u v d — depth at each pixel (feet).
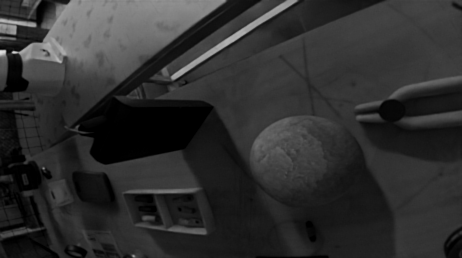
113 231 1.419
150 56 1.221
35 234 4.658
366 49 0.568
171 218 1.067
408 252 0.423
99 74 1.528
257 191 0.809
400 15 0.479
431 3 0.397
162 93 5.112
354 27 0.583
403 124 0.480
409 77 0.491
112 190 1.382
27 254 4.263
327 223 0.637
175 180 1.057
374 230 0.529
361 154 0.509
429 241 0.382
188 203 1.000
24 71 1.653
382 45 0.535
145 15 1.243
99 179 1.390
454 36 0.369
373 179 0.559
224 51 4.137
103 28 1.505
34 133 8.219
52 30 2.096
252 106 0.822
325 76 0.658
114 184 1.363
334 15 2.888
